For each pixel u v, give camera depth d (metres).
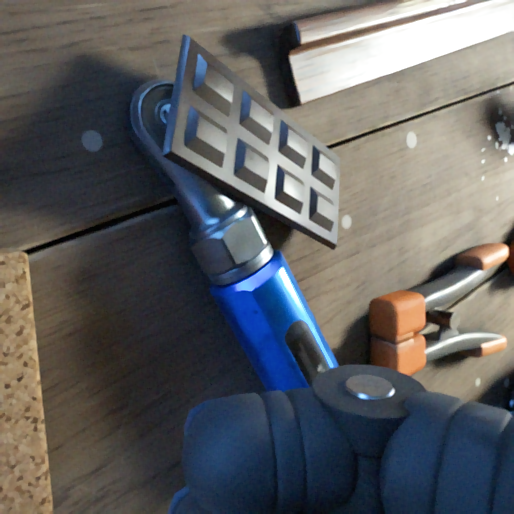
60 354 0.215
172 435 0.251
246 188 0.225
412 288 0.358
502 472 0.063
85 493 0.226
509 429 0.067
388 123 0.331
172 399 0.249
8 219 0.199
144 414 0.241
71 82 0.209
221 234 0.218
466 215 0.392
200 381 0.258
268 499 0.071
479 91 0.390
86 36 0.211
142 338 0.237
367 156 0.320
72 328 0.217
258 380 0.281
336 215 0.285
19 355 0.178
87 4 0.211
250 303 0.226
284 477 0.071
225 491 0.070
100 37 0.215
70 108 0.210
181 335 0.250
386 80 0.325
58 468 0.218
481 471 0.064
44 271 0.209
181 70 0.206
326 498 0.073
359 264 0.323
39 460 0.185
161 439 0.247
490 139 0.405
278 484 0.072
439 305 0.339
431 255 0.369
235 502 0.071
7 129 0.196
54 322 0.213
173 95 0.203
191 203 0.220
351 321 0.323
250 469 0.070
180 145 0.197
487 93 0.402
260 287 0.222
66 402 0.218
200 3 0.242
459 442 0.067
